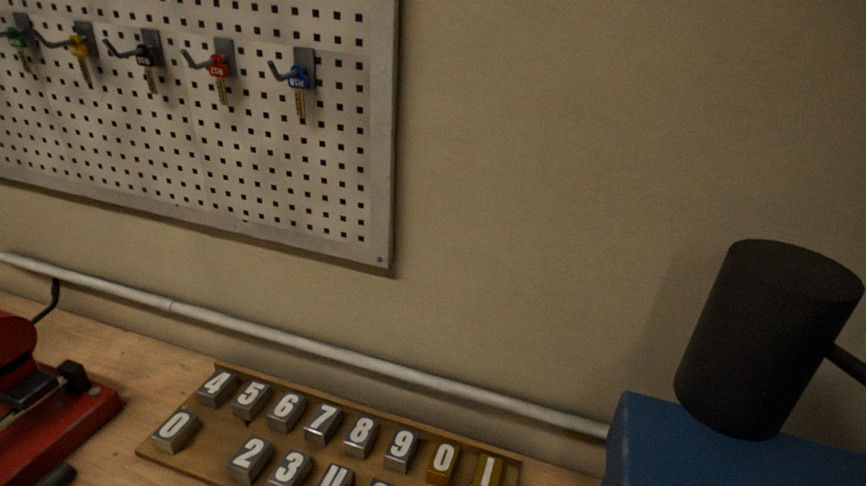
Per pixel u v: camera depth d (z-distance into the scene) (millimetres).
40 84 658
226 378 750
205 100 584
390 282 644
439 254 599
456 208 562
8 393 624
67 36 606
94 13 578
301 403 723
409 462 664
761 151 438
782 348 324
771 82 412
